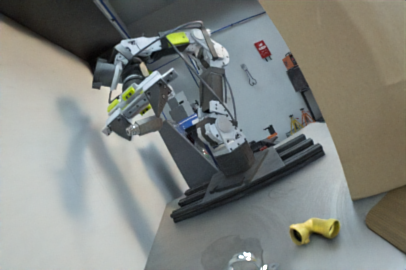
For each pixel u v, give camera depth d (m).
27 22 0.325
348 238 0.210
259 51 3.269
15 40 0.289
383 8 0.149
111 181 0.514
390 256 0.131
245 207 0.483
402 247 0.123
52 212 0.255
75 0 0.381
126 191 0.569
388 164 0.210
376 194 0.237
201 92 0.648
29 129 0.283
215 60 0.636
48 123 0.350
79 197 0.348
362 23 0.173
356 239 0.198
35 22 0.347
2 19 0.239
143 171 0.804
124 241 0.411
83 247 0.279
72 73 0.555
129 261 0.379
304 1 0.216
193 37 0.607
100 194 0.430
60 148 0.361
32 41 0.363
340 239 0.219
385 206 0.201
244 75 3.318
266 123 3.358
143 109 0.456
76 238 0.276
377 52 0.175
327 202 0.317
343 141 0.256
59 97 0.432
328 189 0.351
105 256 0.318
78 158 0.413
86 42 0.592
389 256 0.132
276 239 0.308
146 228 0.555
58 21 0.409
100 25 0.553
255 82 3.328
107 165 0.538
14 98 0.261
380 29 0.162
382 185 0.225
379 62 0.177
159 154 1.221
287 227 0.322
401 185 0.203
